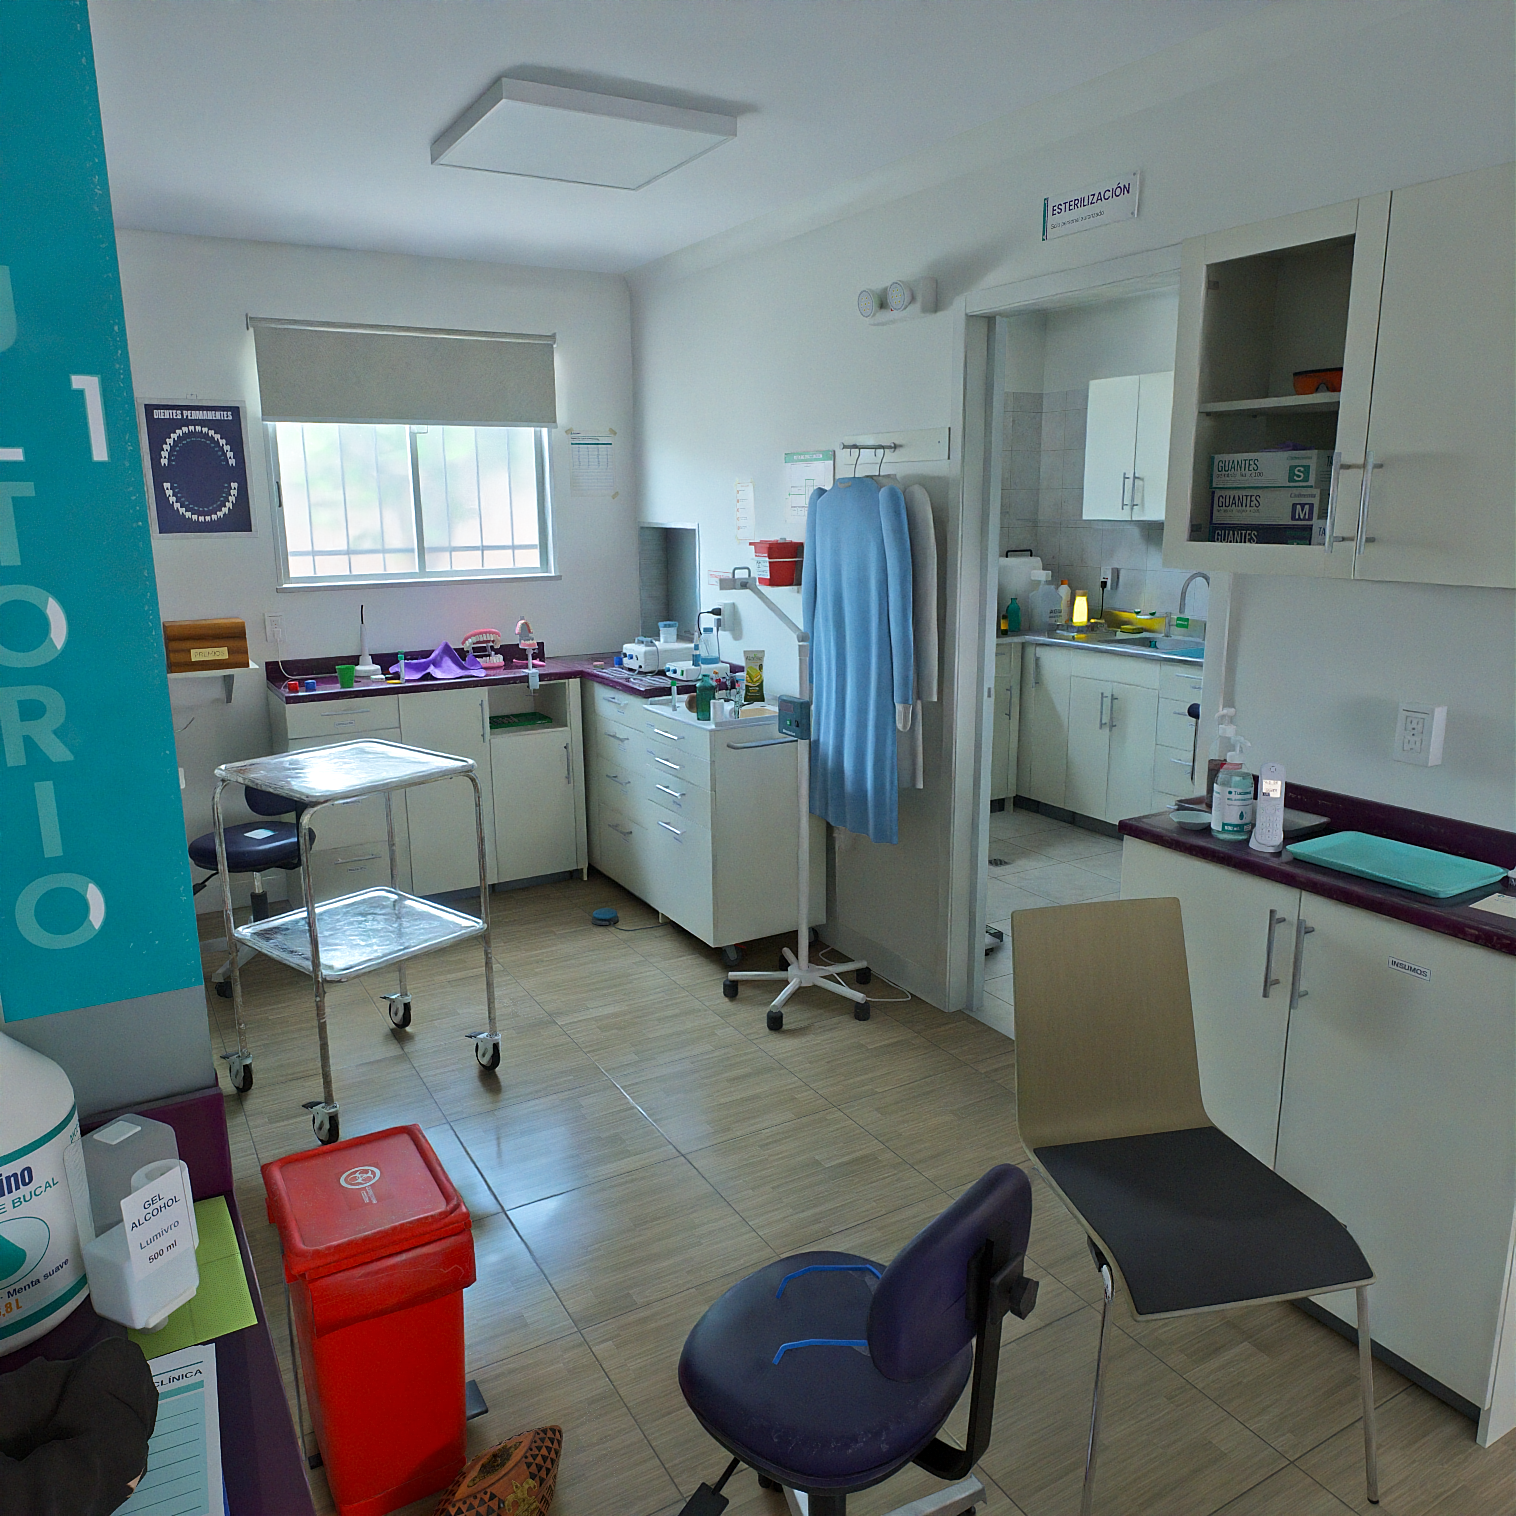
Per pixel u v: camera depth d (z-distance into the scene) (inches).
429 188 138.55
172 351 164.88
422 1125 118.31
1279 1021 86.26
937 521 134.22
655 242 169.00
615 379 198.18
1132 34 94.19
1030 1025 82.23
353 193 140.47
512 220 154.84
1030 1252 97.54
